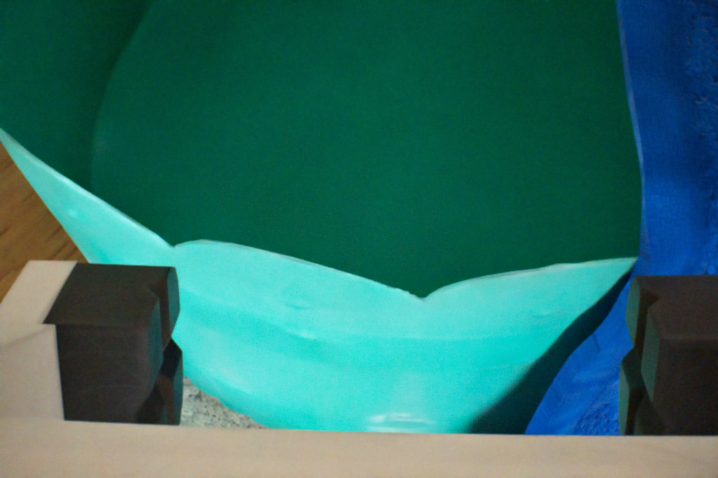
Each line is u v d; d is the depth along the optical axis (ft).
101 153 1.160
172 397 0.436
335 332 0.771
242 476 0.257
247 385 0.956
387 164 1.147
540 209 1.129
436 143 1.155
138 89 1.187
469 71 1.185
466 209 1.129
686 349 0.384
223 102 1.179
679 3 0.737
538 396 0.934
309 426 1.006
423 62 1.190
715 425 0.392
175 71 1.194
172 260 0.740
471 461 0.263
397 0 1.218
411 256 1.111
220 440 0.273
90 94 1.154
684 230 0.677
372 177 1.142
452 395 0.884
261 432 0.278
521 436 0.278
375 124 1.164
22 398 0.380
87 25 1.124
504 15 1.210
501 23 1.206
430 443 0.273
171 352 0.446
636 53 0.717
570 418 0.798
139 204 1.138
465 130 1.160
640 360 0.423
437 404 0.903
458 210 1.128
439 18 1.209
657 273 0.681
